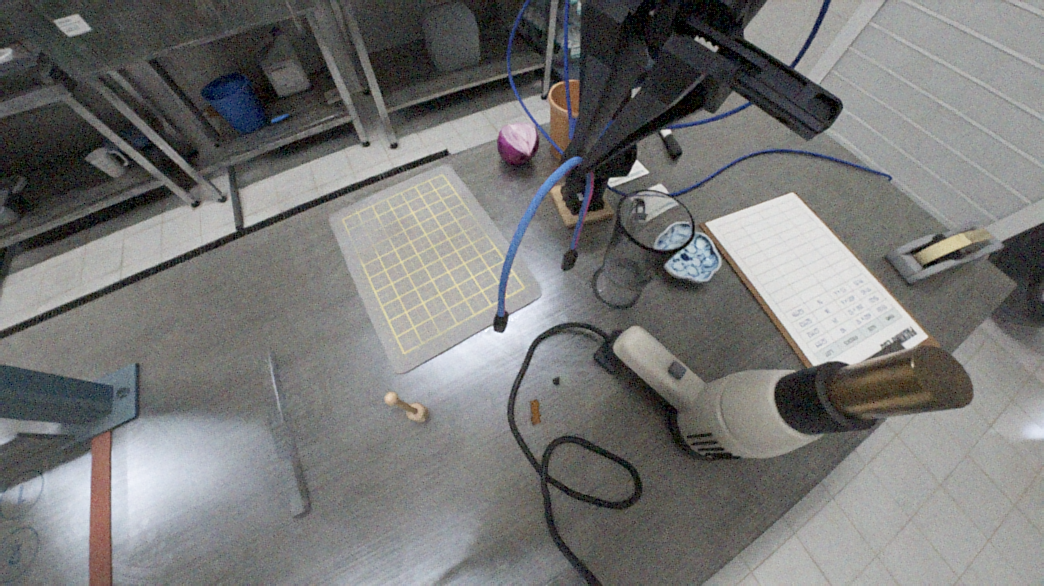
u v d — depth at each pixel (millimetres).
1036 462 1026
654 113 150
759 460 347
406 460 350
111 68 980
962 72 1028
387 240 476
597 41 147
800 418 212
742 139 594
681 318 426
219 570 297
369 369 395
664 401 379
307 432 360
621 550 312
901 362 155
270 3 1062
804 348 402
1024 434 1071
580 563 224
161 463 340
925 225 506
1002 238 1096
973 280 457
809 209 512
